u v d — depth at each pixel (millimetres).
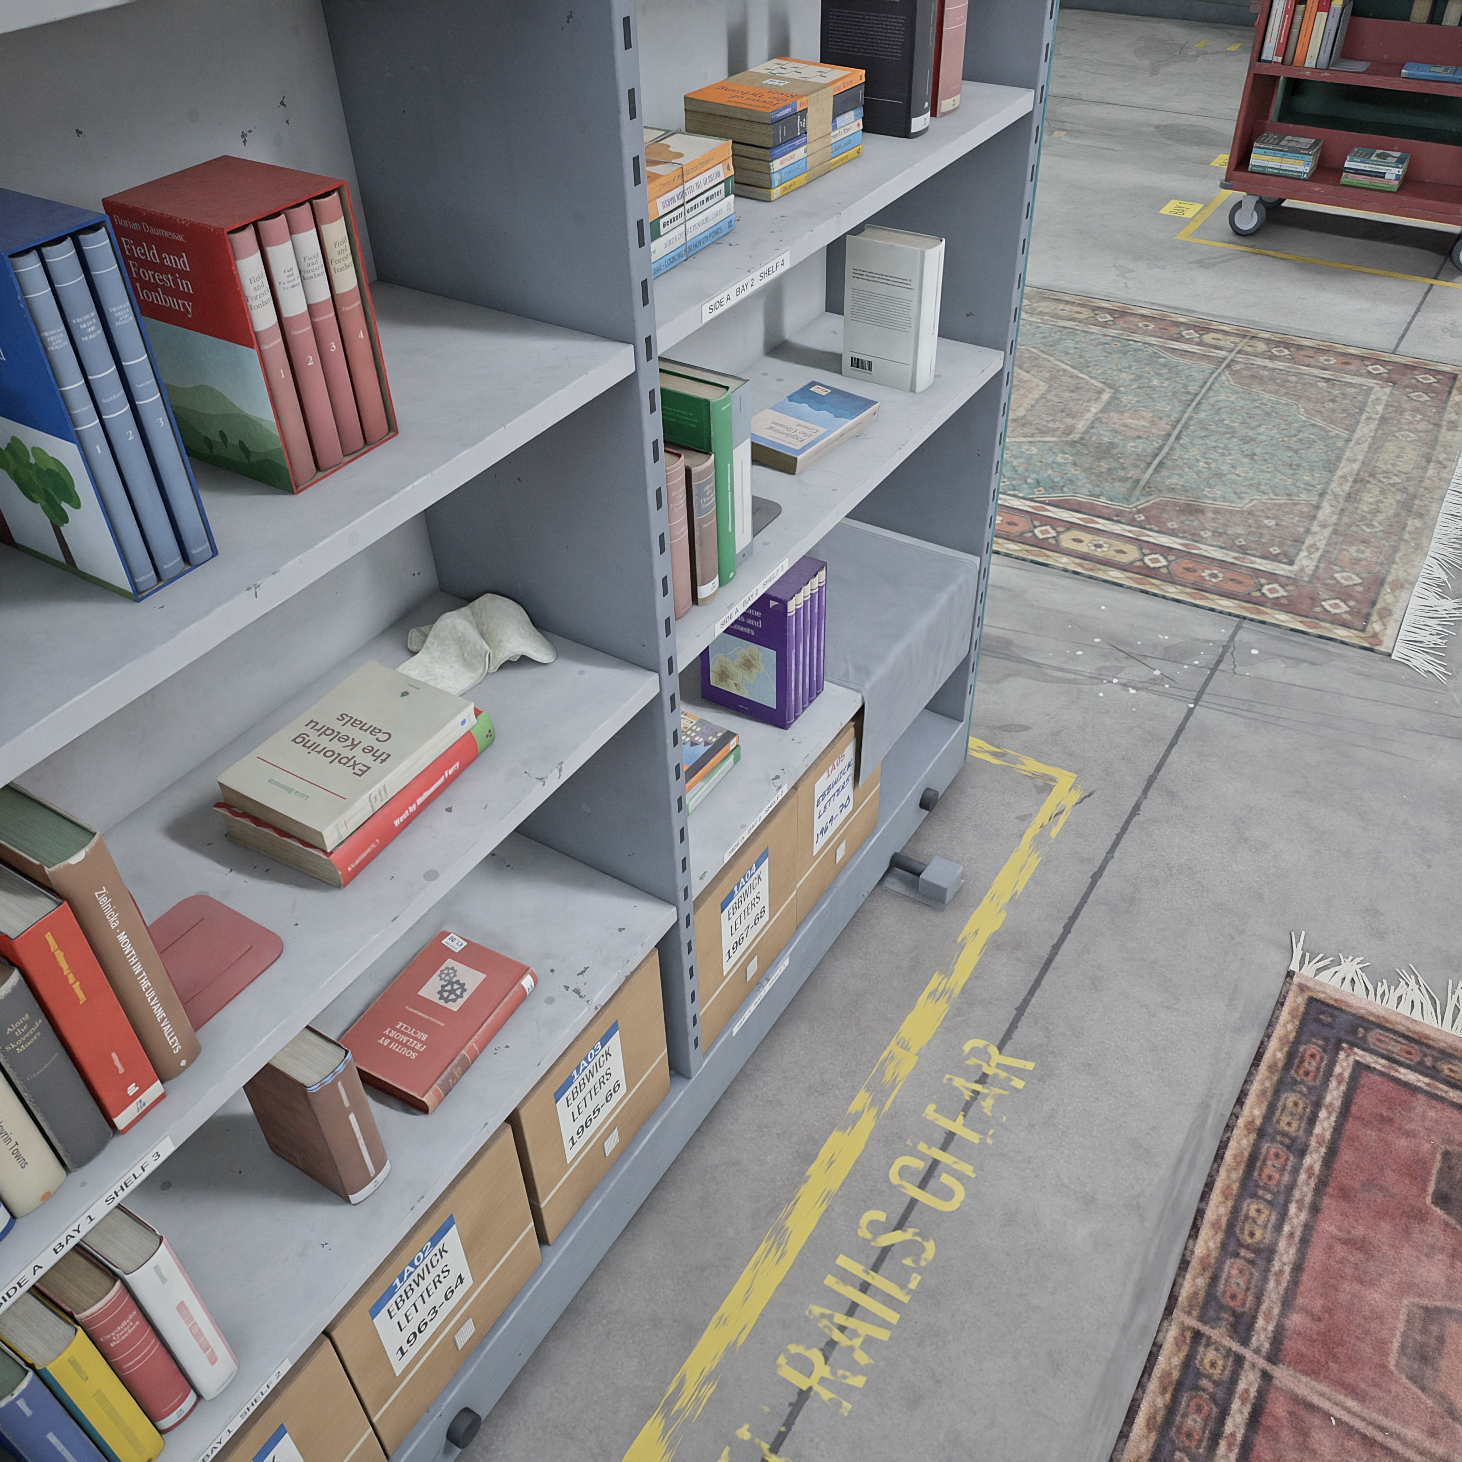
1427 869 2288
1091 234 4653
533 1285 1606
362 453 990
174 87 1021
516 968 1491
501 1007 1451
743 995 1917
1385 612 2866
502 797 1225
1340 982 2101
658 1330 1703
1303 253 4469
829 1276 1750
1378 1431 1584
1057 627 2859
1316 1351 1658
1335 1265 1744
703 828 1699
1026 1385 1639
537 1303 1627
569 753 1271
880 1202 1833
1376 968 2125
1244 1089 1953
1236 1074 1978
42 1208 915
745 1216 1821
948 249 1897
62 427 770
